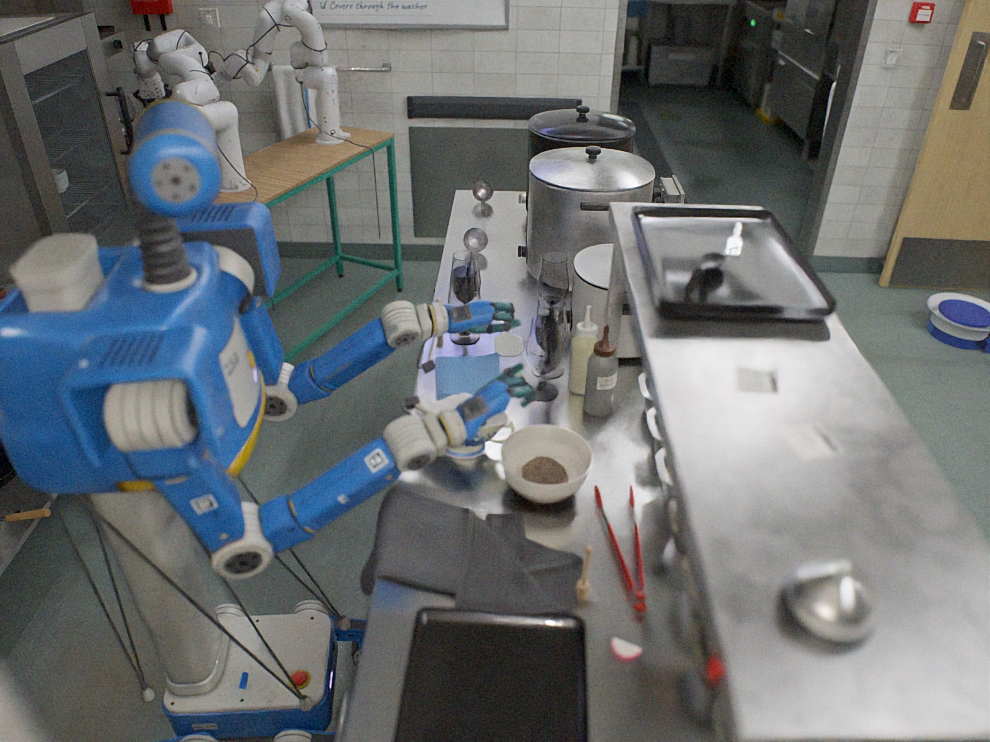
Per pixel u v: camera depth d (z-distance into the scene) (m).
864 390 0.932
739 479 0.794
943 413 2.978
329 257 4.069
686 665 1.075
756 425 0.872
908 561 0.699
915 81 3.437
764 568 0.693
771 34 6.364
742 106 6.853
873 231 3.879
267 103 3.607
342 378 1.490
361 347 1.439
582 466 1.378
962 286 3.849
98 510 1.256
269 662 1.634
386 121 3.643
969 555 0.705
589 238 1.896
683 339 1.028
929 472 0.804
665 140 5.927
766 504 0.763
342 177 3.813
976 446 2.805
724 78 7.786
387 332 1.411
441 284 2.043
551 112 2.332
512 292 2.009
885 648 0.619
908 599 0.662
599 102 3.557
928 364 3.278
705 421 0.877
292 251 4.055
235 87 3.566
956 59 3.211
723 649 0.620
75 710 1.876
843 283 3.916
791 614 0.638
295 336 3.411
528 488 1.291
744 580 0.681
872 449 0.837
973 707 0.572
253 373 1.251
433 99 3.557
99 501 1.239
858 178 3.720
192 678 1.538
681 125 6.288
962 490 2.601
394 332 1.398
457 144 3.695
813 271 1.135
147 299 1.042
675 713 1.012
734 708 0.577
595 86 3.515
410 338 1.425
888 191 3.752
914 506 0.761
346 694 1.179
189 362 0.902
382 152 3.732
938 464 2.718
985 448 2.795
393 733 0.984
